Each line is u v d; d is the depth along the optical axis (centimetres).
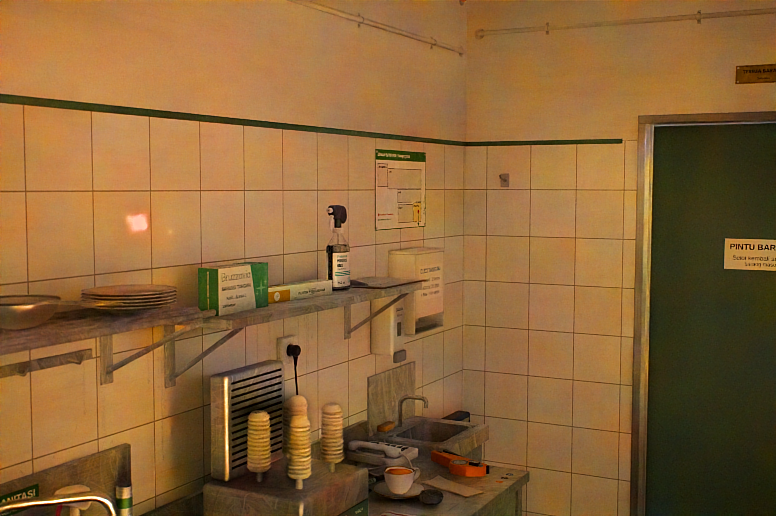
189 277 263.2
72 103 223.3
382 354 351.2
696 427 394.0
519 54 410.7
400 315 353.3
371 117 349.2
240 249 283.0
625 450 400.5
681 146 389.5
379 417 360.6
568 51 400.7
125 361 232.5
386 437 353.9
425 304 368.1
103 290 222.3
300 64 307.2
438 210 402.4
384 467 326.0
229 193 277.4
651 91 386.0
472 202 425.2
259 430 241.0
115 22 235.2
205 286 245.9
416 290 328.1
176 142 256.5
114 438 240.1
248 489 237.9
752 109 368.8
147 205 247.5
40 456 219.5
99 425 235.5
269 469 254.8
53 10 218.1
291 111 303.7
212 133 269.6
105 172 234.1
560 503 415.2
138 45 242.5
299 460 235.8
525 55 409.5
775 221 374.9
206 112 267.0
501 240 420.0
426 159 390.5
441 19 398.1
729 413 387.6
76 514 217.2
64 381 225.0
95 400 234.0
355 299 291.5
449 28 405.3
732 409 386.9
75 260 226.6
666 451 400.4
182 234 260.0
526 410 419.7
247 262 264.3
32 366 215.5
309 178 314.4
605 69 394.0
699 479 394.8
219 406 242.4
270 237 296.2
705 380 391.1
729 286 384.4
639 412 396.1
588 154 399.6
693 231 389.5
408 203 376.9
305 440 236.0
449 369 418.3
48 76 217.5
